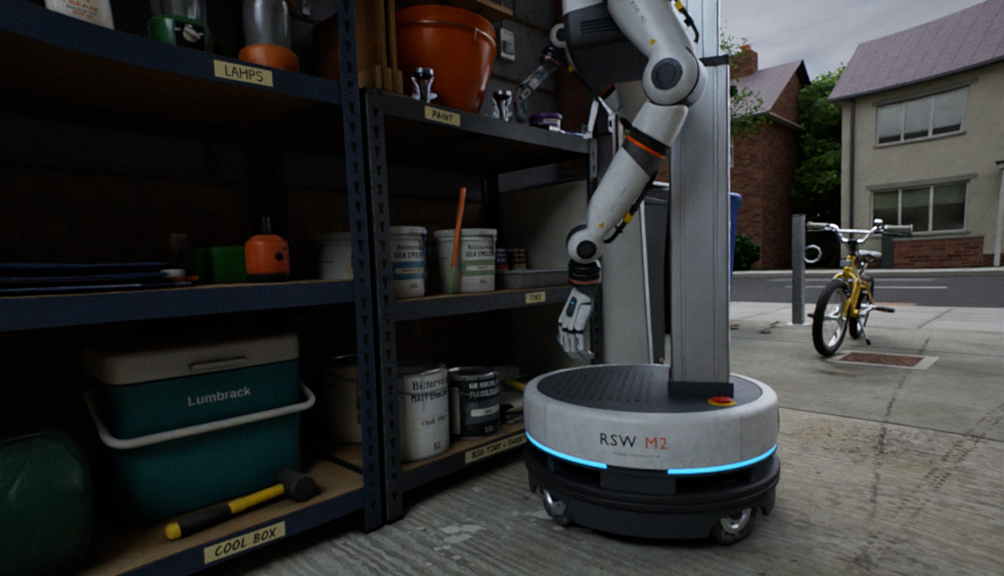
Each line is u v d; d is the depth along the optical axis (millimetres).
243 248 1158
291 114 1262
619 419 1008
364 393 1130
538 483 1169
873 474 1362
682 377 1145
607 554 1037
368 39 1196
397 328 1733
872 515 1155
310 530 1173
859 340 3370
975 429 1694
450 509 1245
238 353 1091
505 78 2044
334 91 1069
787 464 1445
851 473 1372
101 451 1067
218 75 921
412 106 1198
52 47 878
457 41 1348
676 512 992
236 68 940
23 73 994
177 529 937
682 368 1144
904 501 1217
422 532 1145
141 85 1034
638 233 1624
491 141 1557
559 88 2248
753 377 2467
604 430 1019
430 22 1323
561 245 1823
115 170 1206
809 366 2662
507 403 1534
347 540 1124
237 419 1072
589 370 1420
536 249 1899
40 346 1129
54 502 806
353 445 1400
